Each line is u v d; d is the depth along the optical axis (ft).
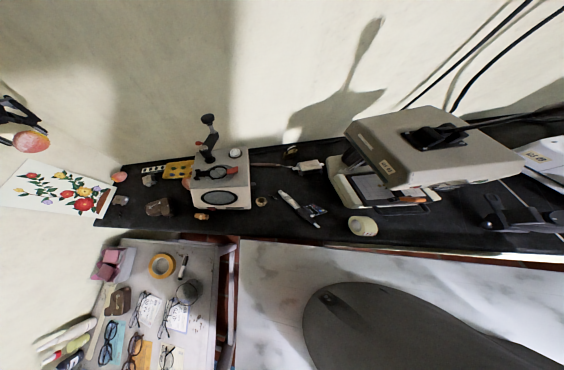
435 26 0.723
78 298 1.781
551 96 0.997
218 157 1.380
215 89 1.106
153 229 1.649
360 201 1.021
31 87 1.191
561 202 0.851
